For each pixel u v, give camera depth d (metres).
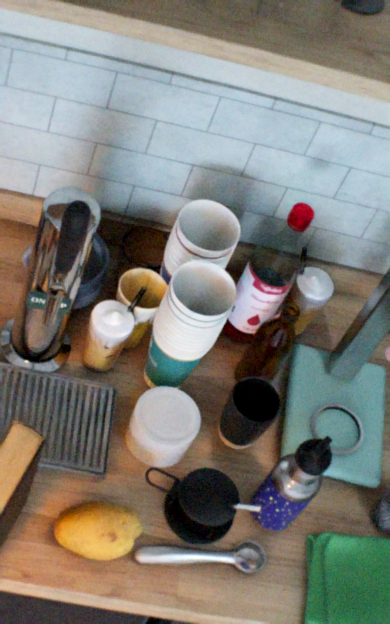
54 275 1.356
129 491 1.583
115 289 1.772
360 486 1.687
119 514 1.481
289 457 1.523
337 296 1.883
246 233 1.795
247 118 1.585
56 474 1.568
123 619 1.664
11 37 1.487
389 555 1.606
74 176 1.712
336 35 1.255
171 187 1.718
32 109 1.598
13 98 1.582
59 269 1.335
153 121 1.603
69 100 1.579
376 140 1.600
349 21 1.277
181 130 1.614
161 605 1.499
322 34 1.249
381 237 1.778
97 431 1.594
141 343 1.728
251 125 1.596
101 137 1.638
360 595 1.563
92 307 1.741
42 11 1.177
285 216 1.754
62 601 1.620
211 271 1.553
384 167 1.645
